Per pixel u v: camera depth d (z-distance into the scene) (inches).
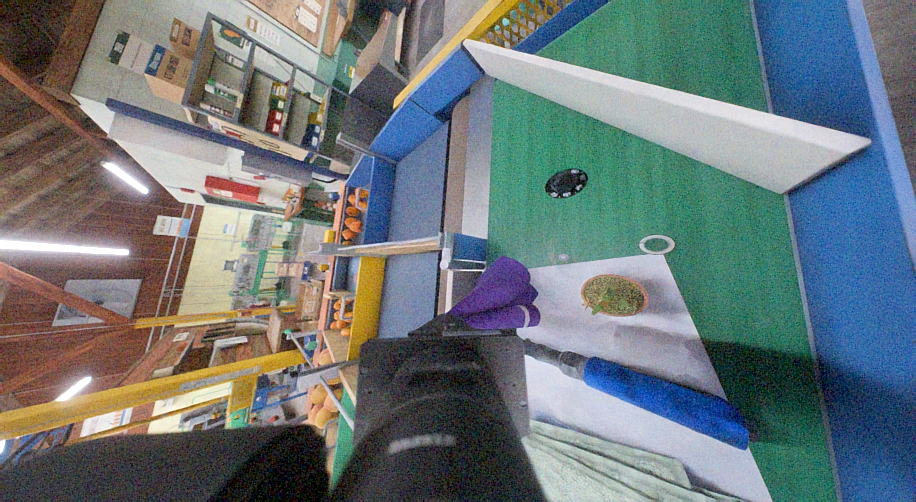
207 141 33.63
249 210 196.94
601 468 8.72
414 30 127.26
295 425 2.46
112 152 173.76
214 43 82.77
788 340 7.05
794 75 6.88
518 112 16.21
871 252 4.92
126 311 225.98
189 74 66.93
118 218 224.23
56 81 59.32
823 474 6.33
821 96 5.94
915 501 4.40
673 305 8.98
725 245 8.27
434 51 106.22
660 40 10.70
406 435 2.21
